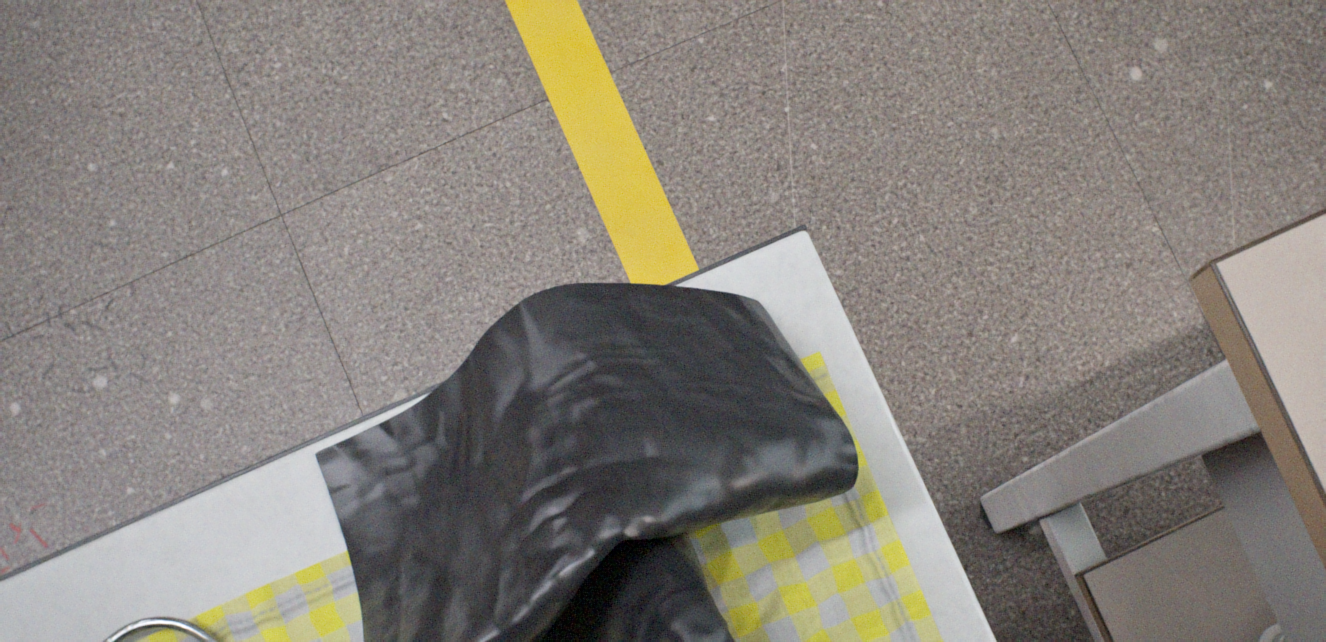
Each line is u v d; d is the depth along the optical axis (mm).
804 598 552
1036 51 1373
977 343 1337
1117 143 1361
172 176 1356
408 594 525
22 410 1328
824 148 1360
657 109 1365
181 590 554
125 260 1346
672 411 507
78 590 553
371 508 551
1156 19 1377
